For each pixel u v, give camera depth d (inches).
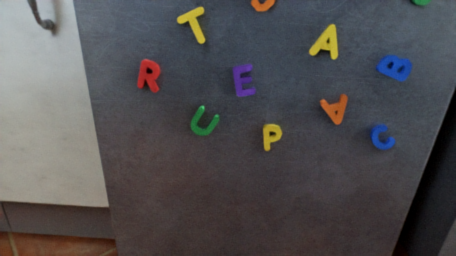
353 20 15.19
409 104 16.94
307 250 22.20
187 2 15.26
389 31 15.33
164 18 15.66
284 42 15.85
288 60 16.25
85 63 16.95
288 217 20.94
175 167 19.65
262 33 15.72
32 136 22.53
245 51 16.17
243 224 21.44
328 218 20.79
